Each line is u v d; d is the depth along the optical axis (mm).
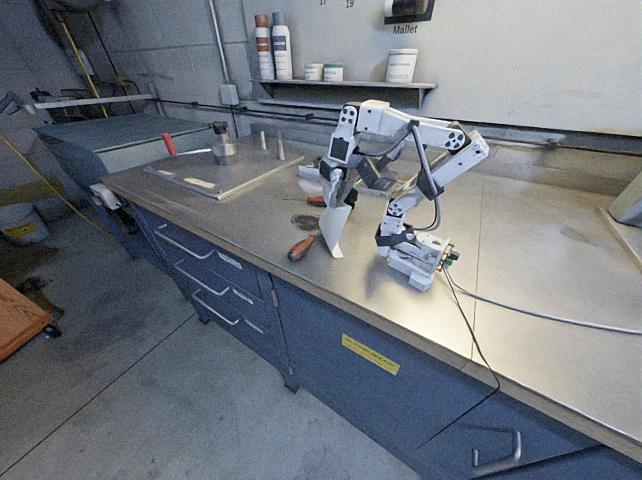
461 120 757
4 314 981
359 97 866
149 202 616
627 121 562
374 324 361
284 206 597
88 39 1662
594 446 300
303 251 425
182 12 1109
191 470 818
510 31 586
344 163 333
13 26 1685
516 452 340
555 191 668
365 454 852
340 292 368
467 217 552
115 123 1229
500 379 280
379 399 578
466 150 259
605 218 534
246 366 1104
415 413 513
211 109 1364
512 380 266
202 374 1075
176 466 826
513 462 341
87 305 1387
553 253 445
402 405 526
